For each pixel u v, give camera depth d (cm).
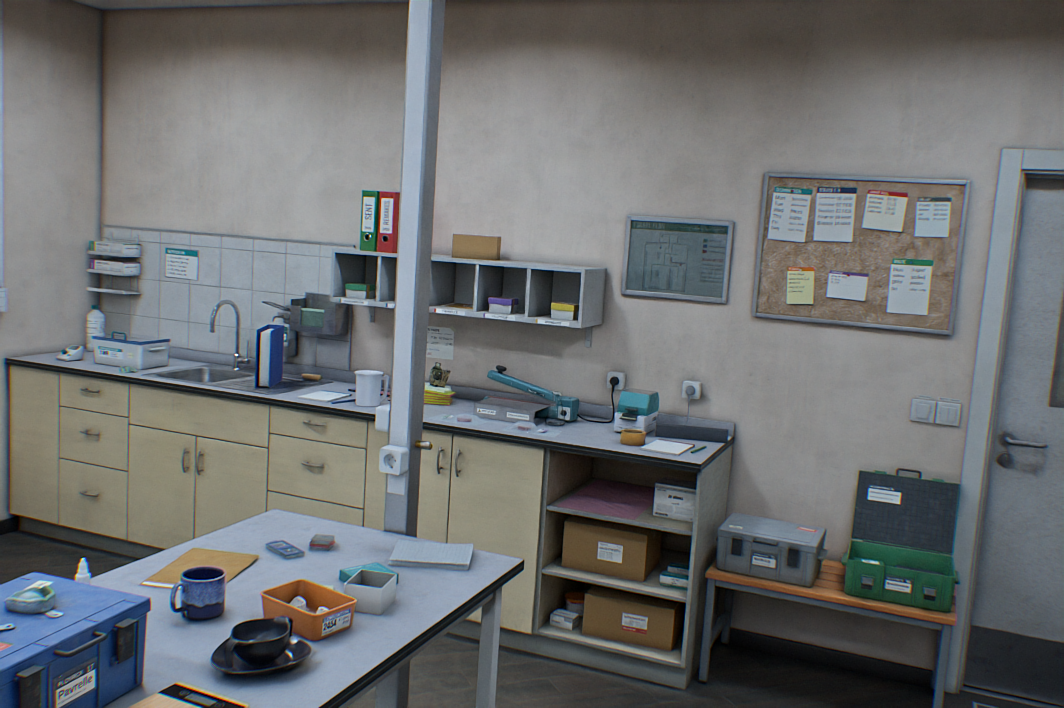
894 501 390.8
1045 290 378.3
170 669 188.9
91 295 544.2
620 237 432.4
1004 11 368.0
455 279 464.2
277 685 185.4
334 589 234.3
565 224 441.6
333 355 493.9
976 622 398.6
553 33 435.6
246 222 507.6
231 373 501.2
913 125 383.4
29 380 494.9
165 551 252.3
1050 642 388.8
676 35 415.1
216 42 504.5
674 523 382.6
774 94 402.2
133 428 471.6
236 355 503.0
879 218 389.8
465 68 453.2
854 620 409.1
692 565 374.2
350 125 479.0
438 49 265.9
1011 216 372.1
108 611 173.7
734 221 413.0
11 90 485.1
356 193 481.2
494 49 446.9
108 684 173.3
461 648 407.6
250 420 444.7
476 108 452.9
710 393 423.5
